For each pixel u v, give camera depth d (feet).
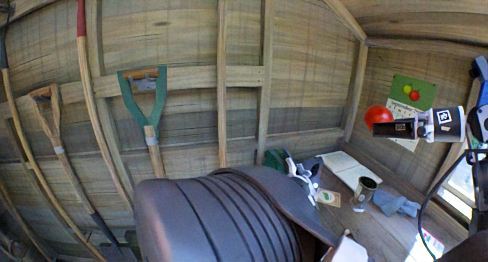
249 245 0.171
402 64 1.558
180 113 1.831
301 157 2.715
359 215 1.424
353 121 2.602
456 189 0.930
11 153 1.068
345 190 1.817
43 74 1.041
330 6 1.721
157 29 1.378
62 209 1.405
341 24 1.899
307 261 0.224
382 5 1.214
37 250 1.550
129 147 1.790
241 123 2.115
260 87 1.896
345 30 1.956
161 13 1.317
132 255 1.927
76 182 1.326
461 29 0.584
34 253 1.423
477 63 0.241
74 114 1.389
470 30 0.492
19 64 0.811
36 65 0.950
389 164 1.948
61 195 1.660
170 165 2.065
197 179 0.267
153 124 1.410
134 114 1.318
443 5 0.586
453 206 0.871
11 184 1.168
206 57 1.666
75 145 1.517
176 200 0.178
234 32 1.624
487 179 0.209
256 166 0.359
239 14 1.548
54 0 0.699
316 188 1.098
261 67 1.691
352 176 2.012
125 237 1.980
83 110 1.420
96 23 1.042
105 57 1.306
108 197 1.959
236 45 1.699
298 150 2.617
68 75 1.199
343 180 1.957
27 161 1.190
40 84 1.062
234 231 0.176
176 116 1.831
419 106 1.423
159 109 1.377
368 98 2.260
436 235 0.886
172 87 1.513
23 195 1.336
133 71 1.160
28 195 1.386
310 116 2.400
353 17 1.777
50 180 1.513
